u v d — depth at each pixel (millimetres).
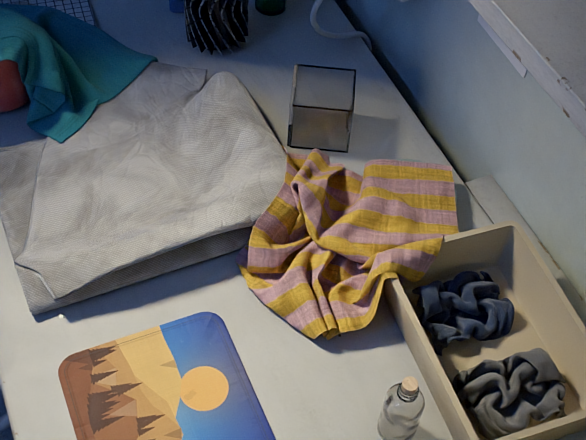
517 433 822
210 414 892
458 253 984
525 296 983
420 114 1260
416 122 1172
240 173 1045
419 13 1177
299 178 1017
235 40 1218
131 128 1114
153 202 1039
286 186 1012
